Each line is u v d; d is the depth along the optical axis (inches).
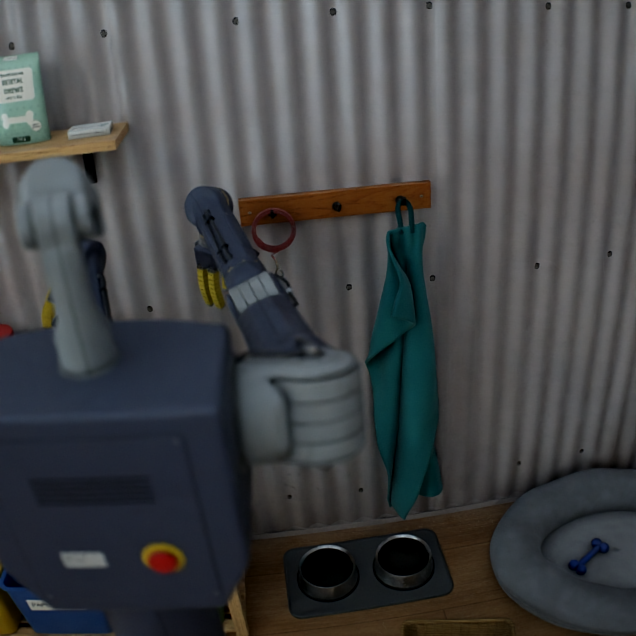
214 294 59.18
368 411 77.88
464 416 80.35
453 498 86.26
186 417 24.39
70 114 60.56
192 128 62.78
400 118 65.76
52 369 26.92
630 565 72.02
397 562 78.49
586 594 66.04
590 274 75.40
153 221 65.79
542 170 69.91
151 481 25.39
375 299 72.96
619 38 64.84
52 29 57.32
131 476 25.22
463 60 64.29
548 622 67.34
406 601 73.13
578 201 71.26
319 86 62.89
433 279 72.76
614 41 64.92
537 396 80.69
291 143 64.62
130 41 59.19
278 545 82.58
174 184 64.50
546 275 74.30
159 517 26.19
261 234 68.21
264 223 66.47
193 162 64.24
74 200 24.70
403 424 73.52
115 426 24.29
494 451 83.63
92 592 27.81
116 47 58.91
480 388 79.66
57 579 27.34
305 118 64.46
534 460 85.03
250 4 59.12
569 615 65.12
